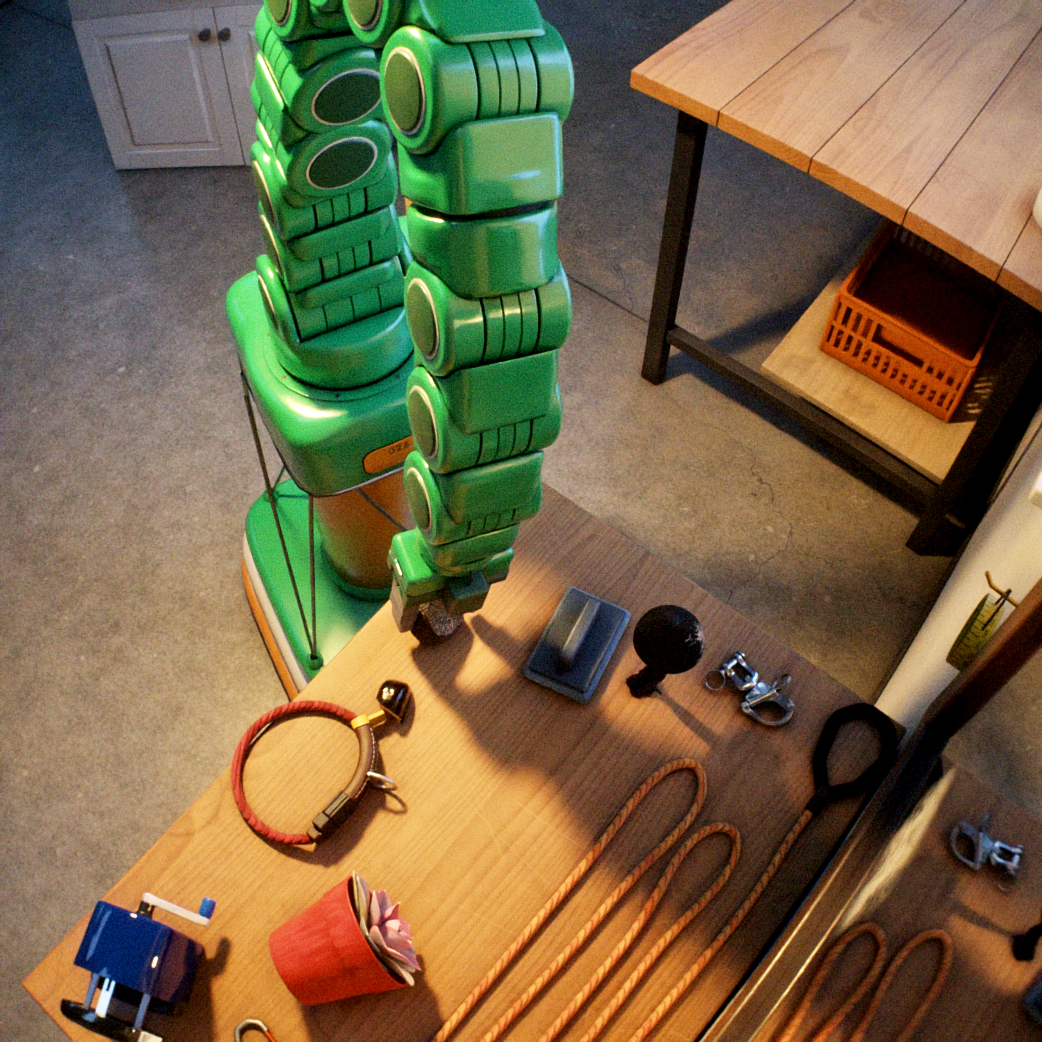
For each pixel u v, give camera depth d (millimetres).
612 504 2023
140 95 2387
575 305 2302
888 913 444
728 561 1953
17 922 1572
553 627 984
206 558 1967
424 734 948
